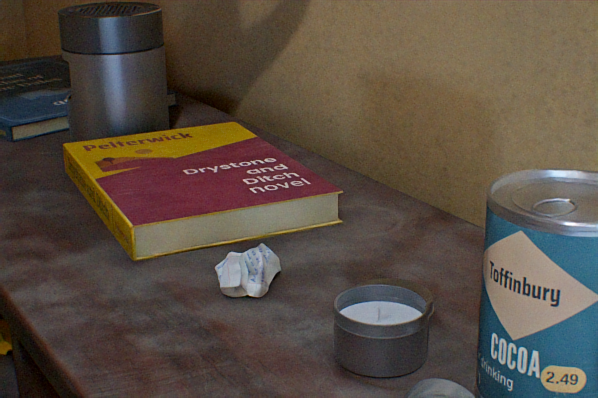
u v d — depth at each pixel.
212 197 0.723
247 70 1.069
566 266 0.433
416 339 0.520
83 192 0.809
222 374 0.527
